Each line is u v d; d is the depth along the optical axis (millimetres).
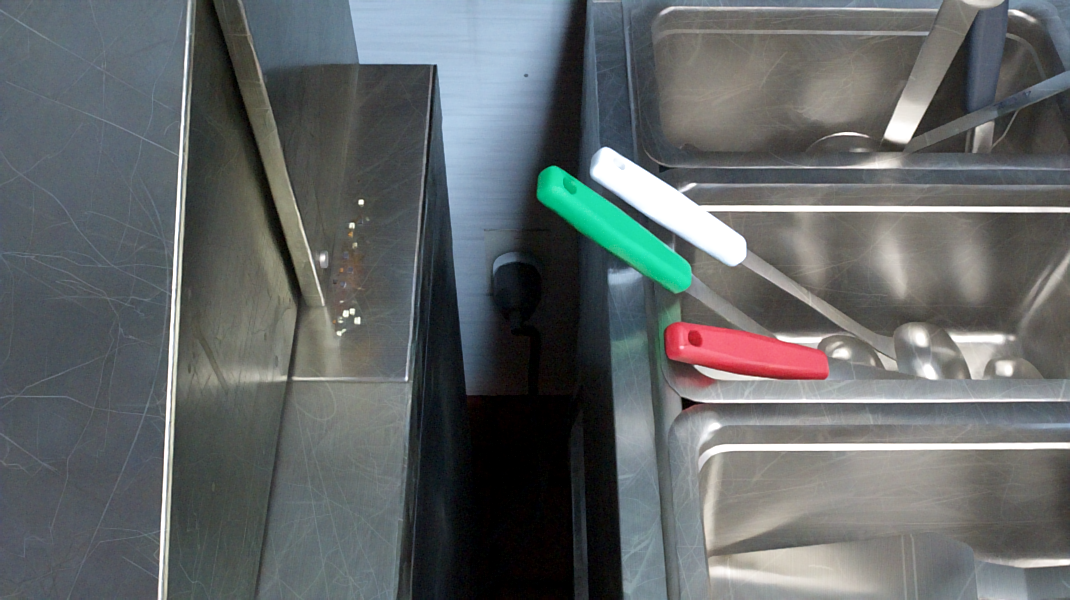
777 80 820
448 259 802
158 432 366
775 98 833
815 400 577
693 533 531
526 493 1400
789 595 630
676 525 533
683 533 531
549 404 1417
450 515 829
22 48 386
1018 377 703
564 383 1389
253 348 476
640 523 543
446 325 783
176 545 371
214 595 416
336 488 512
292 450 524
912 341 709
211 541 412
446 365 789
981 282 740
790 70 813
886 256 719
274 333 516
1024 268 729
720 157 683
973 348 777
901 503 630
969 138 788
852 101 836
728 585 657
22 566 358
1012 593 569
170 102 383
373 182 629
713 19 778
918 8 773
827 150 856
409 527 530
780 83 822
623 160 620
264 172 496
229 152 437
